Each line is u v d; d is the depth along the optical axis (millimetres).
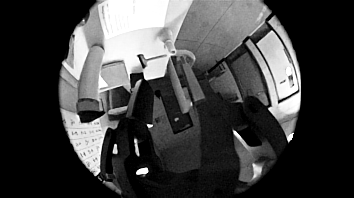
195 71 53
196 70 53
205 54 1770
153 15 143
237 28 922
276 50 493
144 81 62
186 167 1274
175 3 121
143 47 261
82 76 71
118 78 334
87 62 84
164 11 141
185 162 1517
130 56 271
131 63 314
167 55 374
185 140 3083
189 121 3633
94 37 82
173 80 737
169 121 3191
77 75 108
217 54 1917
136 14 114
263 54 968
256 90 1459
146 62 355
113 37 143
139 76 409
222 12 592
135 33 182
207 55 1843
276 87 758
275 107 789
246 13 444
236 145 1307
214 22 816
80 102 57
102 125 315
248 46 1284
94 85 108
